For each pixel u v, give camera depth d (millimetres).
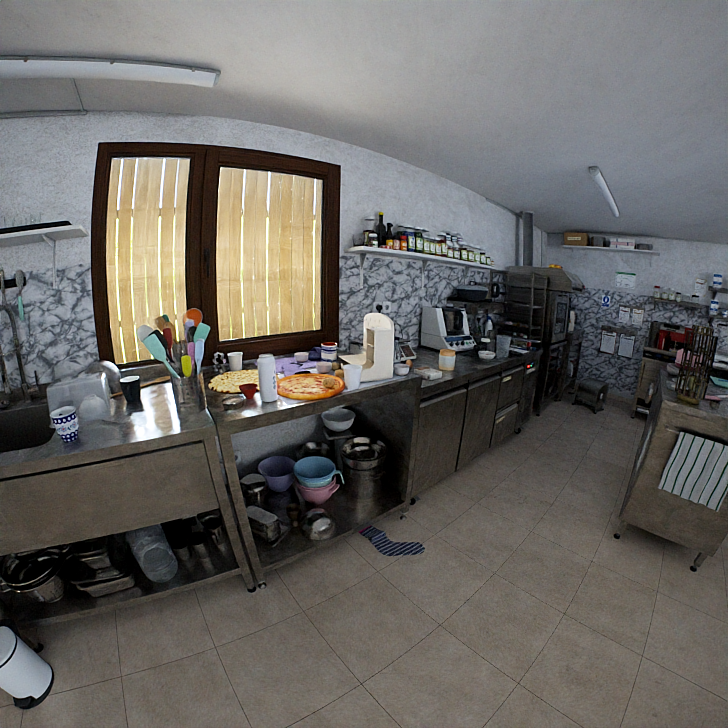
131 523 762
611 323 3334
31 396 906
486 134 1424
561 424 2812
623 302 3141
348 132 1559
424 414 1566
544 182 2001
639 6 309
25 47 340
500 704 580
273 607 1050
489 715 550
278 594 1125
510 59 737
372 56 838
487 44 684
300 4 545
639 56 479
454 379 1648
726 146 655
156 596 829
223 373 1408
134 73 646
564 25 489
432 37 697
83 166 888
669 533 957
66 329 1030
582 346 3747
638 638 641
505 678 676
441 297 2564
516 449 2408
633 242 2708
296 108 1243
